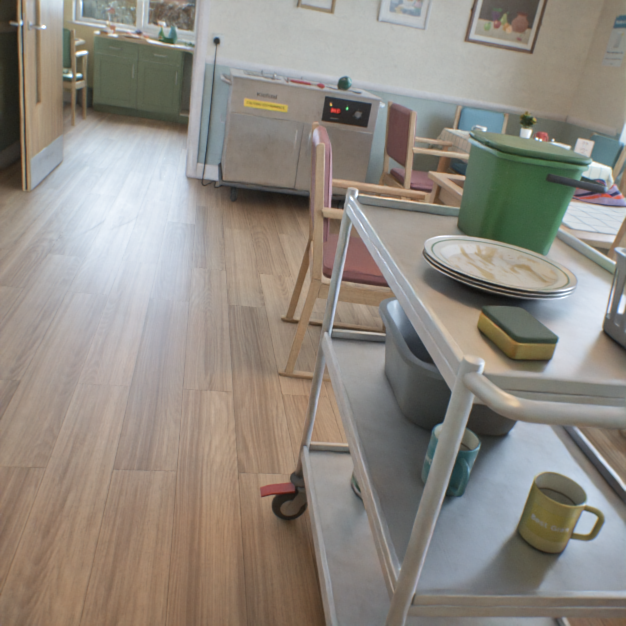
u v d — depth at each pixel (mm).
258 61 4859
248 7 4688
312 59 4917
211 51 4775
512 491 1087
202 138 5036
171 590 1448
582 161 1141
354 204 1312
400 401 1268
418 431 1211
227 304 2957
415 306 866
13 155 4650
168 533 1604
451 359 723
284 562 1580
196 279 3174
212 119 4986
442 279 1010
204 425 2053
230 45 4779
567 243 1369
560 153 1155
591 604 871
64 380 2156
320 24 4819
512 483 1108
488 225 1202
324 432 2130
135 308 2757
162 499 1712
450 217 1419
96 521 1601
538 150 1139
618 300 875
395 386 1306
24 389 2070
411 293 889
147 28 7535
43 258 3095
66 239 3384
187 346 2520
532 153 1122
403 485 1052
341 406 1250
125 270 3128
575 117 5332
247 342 2638
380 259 1069
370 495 991
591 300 1038
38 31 3930
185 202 4429
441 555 918
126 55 7055
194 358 2442
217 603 1436
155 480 1776
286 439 2057
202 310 2852
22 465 1742
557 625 1264
